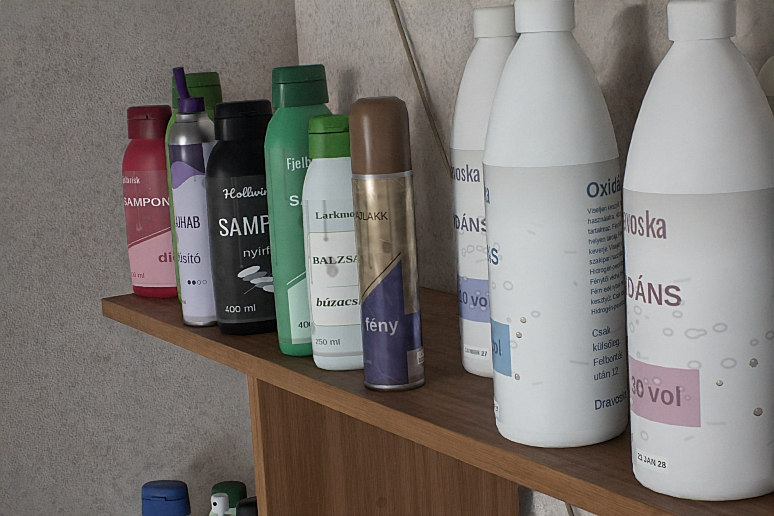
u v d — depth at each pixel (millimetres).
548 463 880
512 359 906
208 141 1297
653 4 1140
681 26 781
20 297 1507
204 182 1299
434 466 1303
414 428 998
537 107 876
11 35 1472
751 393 784
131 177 1452
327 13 1569
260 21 1609
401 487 1288
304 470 1236
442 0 1383
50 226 1515
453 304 1351
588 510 846
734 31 786
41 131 1499
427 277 1473
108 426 1572
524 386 903
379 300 1052
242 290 1265
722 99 769
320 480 1245
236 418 1649
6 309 1501
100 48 1521
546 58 880
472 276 1071
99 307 1552
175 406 1609
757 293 776
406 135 1043
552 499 1345
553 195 875
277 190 1160
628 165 802
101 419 1567
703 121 767
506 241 894
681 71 778
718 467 789
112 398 1571
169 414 1606
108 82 1529
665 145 775
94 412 1562
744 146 767
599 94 892
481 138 1048
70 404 1548
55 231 1518
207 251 1308
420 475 1296
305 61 1625
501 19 1049
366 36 1508
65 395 1544
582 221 880
